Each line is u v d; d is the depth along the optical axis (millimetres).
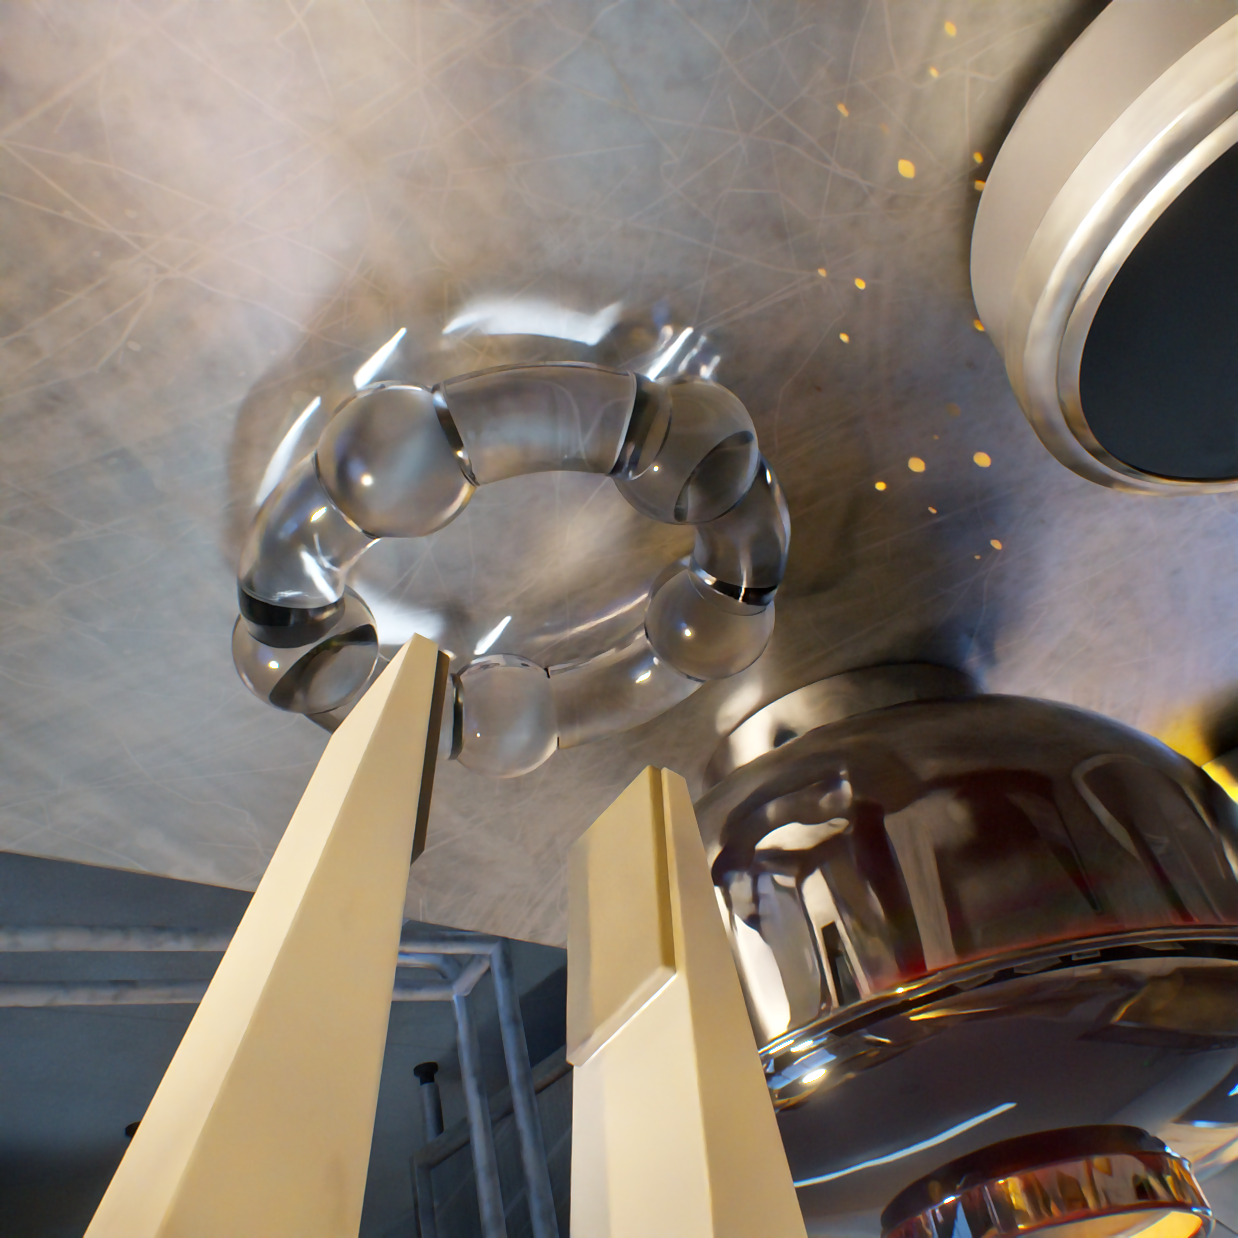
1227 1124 221
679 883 157
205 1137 100
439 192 166
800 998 202
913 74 168
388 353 182
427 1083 2545
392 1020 2409
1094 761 218
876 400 208
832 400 206
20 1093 2288
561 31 154
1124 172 155
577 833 284
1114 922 197
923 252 189
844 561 235
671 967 147
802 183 176
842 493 222
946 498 229
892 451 217
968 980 199
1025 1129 206
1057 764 216
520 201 169
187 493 193
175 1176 99
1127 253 160
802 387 202
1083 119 162
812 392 204
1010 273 174
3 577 198
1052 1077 201
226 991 125
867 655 258
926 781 213
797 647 252
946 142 176
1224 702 299
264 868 268
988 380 210
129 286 167
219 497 194
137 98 151
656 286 183
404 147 161
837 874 208
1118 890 201
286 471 193
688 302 186
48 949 1467
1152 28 158
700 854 164
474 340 183
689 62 160
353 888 126
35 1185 2552
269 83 152
